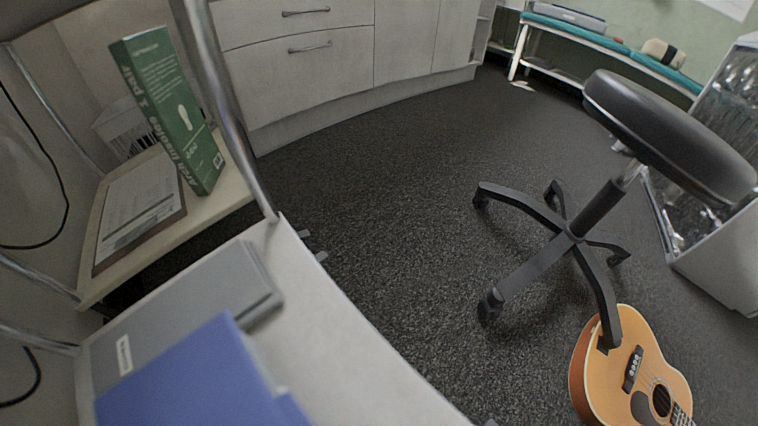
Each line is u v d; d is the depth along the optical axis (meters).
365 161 0.833
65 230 0.257
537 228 0.648
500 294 0.411
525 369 0.383
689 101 0.945
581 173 0.876
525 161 0.895
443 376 0.387
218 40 0.452
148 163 0.411
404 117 1.088
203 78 0.148
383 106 1.170
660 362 0.287
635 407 0.240
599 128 1.325
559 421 0.296
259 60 0.572
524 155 0.927
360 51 0.800
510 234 0.631
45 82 0.244
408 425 0.162
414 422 0.164
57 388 0.107
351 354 0.208
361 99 1.047
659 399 0.260
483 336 0.440
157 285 0.460
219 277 0.237
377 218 0.657
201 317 0.201
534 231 0.640
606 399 0.271
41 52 0.219
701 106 0.483
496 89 1.553
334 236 0.611
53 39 0.264
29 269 0.113
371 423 0.163
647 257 0.559
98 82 0.500
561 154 0.971
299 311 0.235
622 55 0.970
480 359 0.407
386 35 0.825
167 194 0.342
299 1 0.526
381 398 0.179
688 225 0.479
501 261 0.570
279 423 0.108
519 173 0.833
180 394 0.106
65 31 0.303
